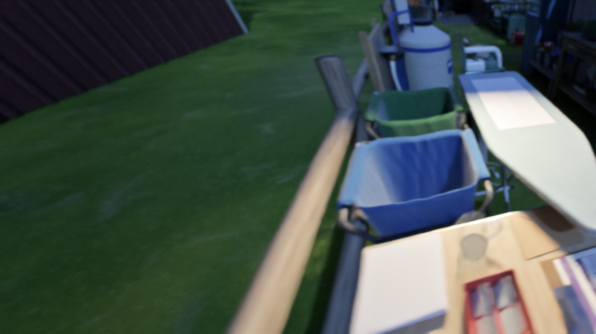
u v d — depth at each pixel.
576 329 0.450
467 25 7.529
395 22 2.591
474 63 1.293
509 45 5.521
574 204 0.565
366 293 0.473
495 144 0.755
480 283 0.496
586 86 2.650
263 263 0.532
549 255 0.578
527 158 0.703
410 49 1.842
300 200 0.681
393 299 0.466
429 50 1.859
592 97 2.594
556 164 0.685
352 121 1.099
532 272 0.543
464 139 0.928
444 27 7.064
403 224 0.720
